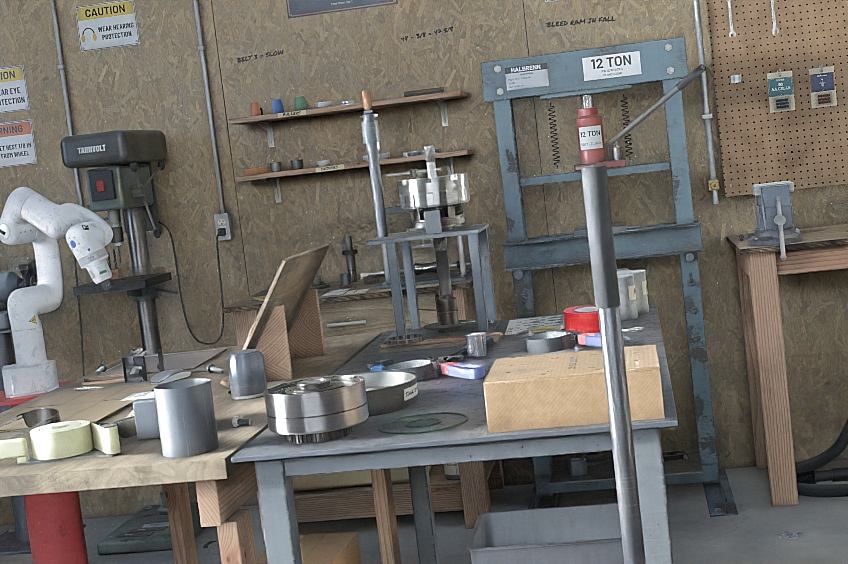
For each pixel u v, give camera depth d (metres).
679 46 4.681
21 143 5.485
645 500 2.215
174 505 3.751
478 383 2.728
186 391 2.328
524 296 5.249
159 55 5.362
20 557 5.124
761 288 4.554
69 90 5.433
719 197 5.099
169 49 5.353
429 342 3.336
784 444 4.598
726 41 5.013
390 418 2.465
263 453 2.285
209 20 5.317
